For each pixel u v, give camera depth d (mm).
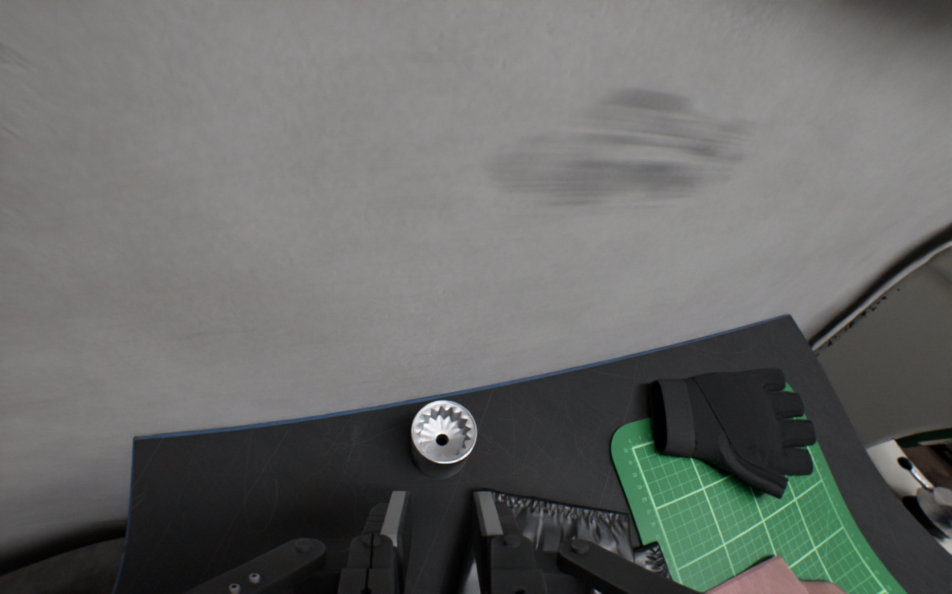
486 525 116
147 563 183
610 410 314
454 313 219
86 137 80
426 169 137
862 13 113
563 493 269
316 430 266
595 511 243
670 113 142
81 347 145
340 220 144
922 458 1474
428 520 244
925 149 212
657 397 323
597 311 267
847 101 153
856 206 257
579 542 101
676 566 241
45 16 62
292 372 222
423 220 156
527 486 269
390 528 111
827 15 110
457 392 306
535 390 315
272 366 211
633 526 260
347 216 143
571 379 326
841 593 225
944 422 426
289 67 93
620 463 286
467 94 117
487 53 107
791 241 270
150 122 86
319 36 89
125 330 149
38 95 71
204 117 94
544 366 322
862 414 538
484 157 139
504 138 135
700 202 196
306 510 233
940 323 419
